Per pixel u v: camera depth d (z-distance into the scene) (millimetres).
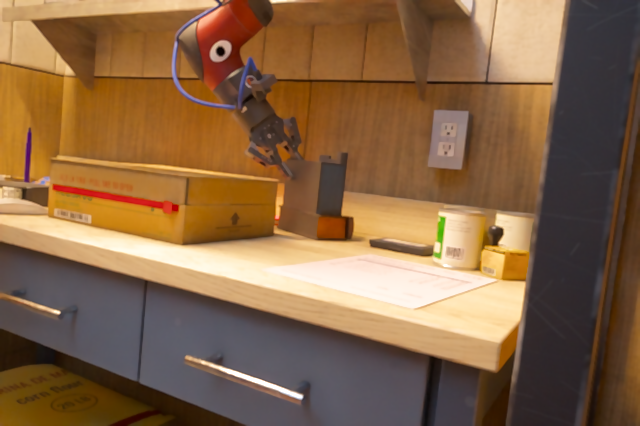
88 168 920
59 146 1770
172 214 829
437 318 549
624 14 203
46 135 1727
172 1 1192
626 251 993
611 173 207
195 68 1056
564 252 215
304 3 1127
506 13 1084
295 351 639
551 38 1045
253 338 668
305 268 735
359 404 600
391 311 558
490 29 1100
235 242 909
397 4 983
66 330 843
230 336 686
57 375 1420
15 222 880
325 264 781
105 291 798
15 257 903
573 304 214
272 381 656
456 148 1094
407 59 1186
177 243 826
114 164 952
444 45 1146
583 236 212
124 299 779
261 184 977
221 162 1446
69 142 1747
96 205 912
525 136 1072
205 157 1473
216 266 694
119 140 1635
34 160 1703
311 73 1306
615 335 1005
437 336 524
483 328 529
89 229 886
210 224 872
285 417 648
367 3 1083
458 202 1140
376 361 589
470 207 1079
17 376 1394
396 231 1183
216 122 1451
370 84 1231
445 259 870
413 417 570
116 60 1632
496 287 749
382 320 551
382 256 923
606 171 207
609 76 206
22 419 1200
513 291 733
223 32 1019
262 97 1045
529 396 223
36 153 1706
